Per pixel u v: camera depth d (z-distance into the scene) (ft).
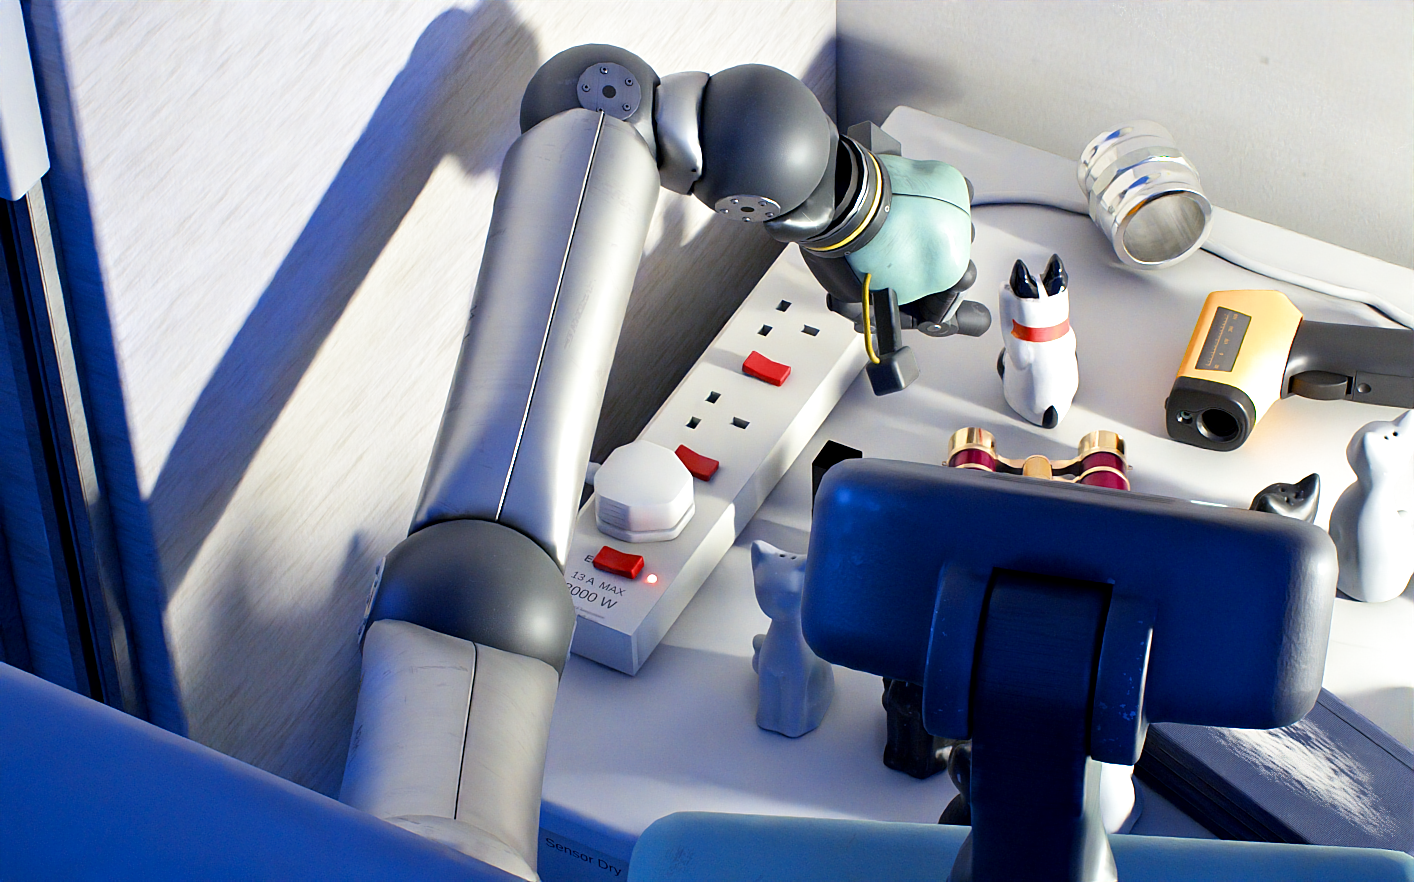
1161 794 6.771
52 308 5.979
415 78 6.616
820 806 6.790
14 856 1.088
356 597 7.055
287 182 6.345
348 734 7.209
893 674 4.485
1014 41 7.980
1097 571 4.397
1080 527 4.400
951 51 8.081
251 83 6.143
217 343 6.314
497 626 6.044
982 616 4.401
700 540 7.082
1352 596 7.072
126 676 6.552
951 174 6.936
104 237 5.909
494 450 6.228
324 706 7.083
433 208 6.829
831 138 6.770
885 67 8.199
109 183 5.871
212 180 6.134
